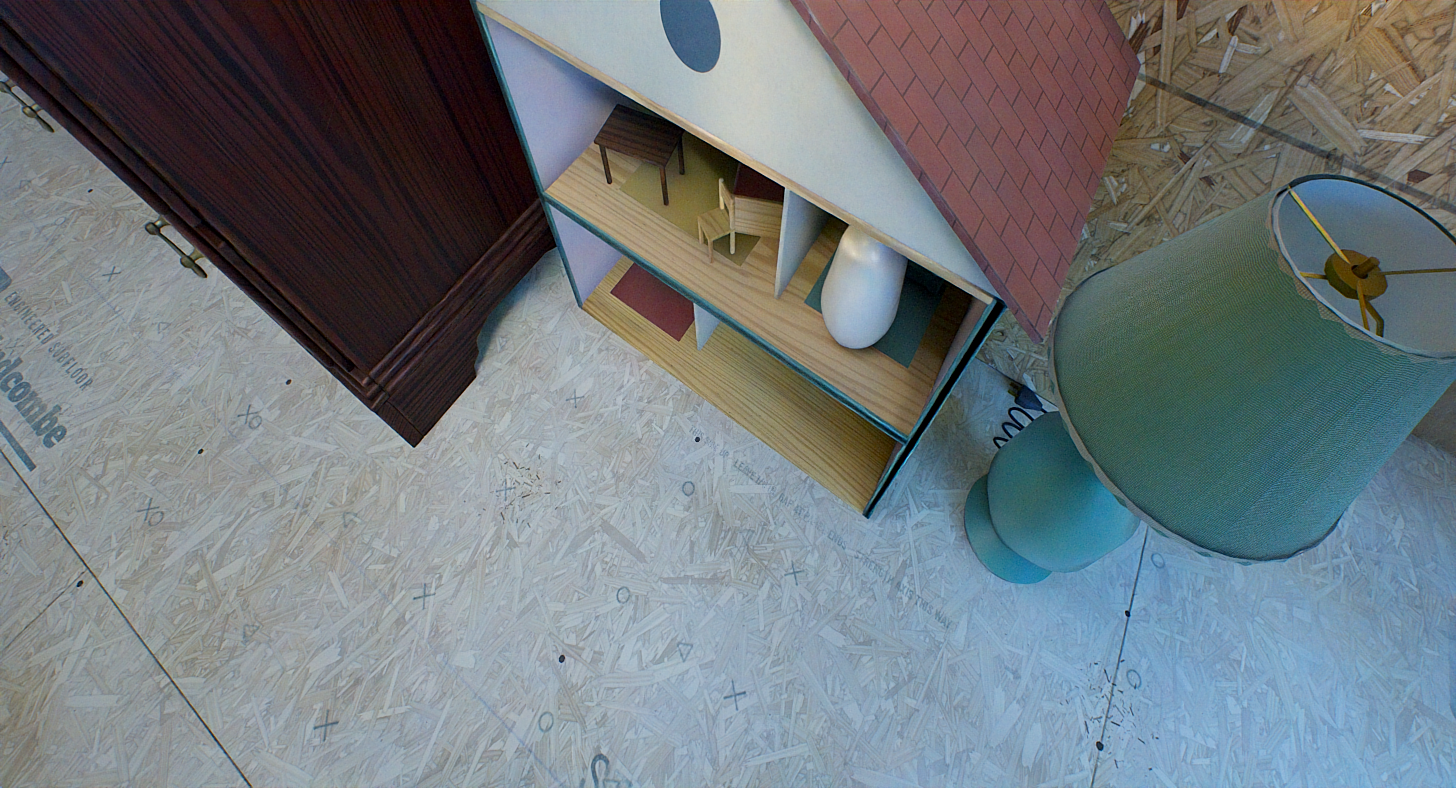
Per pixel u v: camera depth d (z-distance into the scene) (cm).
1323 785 61.3
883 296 50.4
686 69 40.4
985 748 62.3
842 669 65.5
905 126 32.0
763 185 63.6
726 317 60.7
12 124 103.1
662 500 74.1
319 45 48.3
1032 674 65.7
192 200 45.1
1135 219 57.1
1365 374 30.0
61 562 69.1
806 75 34.6
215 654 65.0
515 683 64.2
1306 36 41.3
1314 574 71.4
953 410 80.8
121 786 59.2
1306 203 36.9
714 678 64.8
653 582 69.4
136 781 59.4
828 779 60.7
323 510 72.6
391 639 66.0
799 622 67.7
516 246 78.3
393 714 62.6
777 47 34.5
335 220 55.8
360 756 60.8
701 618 67.7
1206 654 67.0
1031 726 63.3
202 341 83.5
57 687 63.2
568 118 67.1
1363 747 63.0
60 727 61.5
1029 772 61.3
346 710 62.7
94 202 95.1
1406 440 80.1
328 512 72.5
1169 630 68.1
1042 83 39.6
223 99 44.1
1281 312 31.5
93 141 40.7
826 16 30.4
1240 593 70.2
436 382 74.9
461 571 69.6
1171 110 49.3
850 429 78.0
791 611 68.2
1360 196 34.8
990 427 79.7
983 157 35.0
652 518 73.0
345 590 68.3
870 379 57.9
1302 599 70.0
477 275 74.8
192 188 44.7
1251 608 69.4
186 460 75.3
